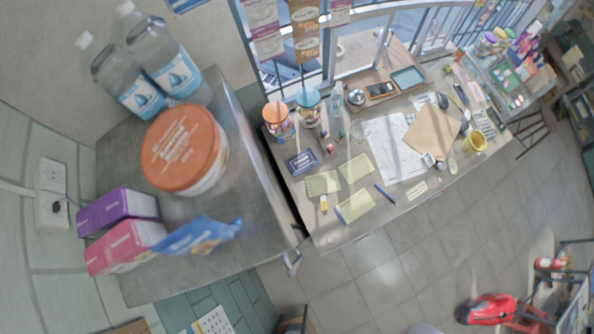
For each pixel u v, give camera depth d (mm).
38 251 222
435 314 1490
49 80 252
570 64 1132
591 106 1302
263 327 1194
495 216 1657
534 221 1595
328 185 881
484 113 915
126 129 502
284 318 1565
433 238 1661
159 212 440
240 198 440
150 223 378
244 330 969
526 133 1846
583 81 1415
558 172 1695
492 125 918
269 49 496
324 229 843
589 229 1423
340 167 899
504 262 1536
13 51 118
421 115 937
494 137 901
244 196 440
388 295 1571
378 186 862
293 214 864
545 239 1525
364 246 1683
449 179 864
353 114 939
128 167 472
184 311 650
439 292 1539
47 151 325
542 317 955
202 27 420
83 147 483
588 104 1341
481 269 1549
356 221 844
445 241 1646
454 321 1450
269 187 510
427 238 1665
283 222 463
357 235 831
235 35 490
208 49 490
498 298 1278
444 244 1640
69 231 341
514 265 1512
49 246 260
